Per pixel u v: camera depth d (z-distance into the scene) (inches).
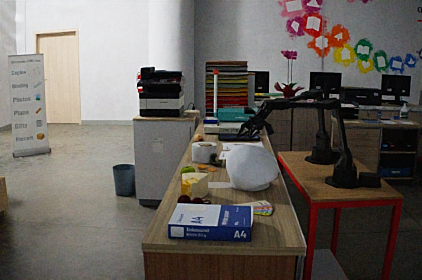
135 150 163.17
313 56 329.33
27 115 243.12
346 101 199.00
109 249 129.71
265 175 78.06
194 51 335.04
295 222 65.59
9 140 291.90
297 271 58.26
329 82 209.68
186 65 307.68
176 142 161.36
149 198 167.21
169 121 159.73
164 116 164.37
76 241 134.30
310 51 328.62
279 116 204.71
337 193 75.45
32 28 338.72
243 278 58.77
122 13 331.63
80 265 118.37
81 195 179.32
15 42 340.47
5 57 325.05
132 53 338.55
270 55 331.67
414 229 140.01
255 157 79.52
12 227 142.22
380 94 198.92
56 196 177.03
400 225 144.40
